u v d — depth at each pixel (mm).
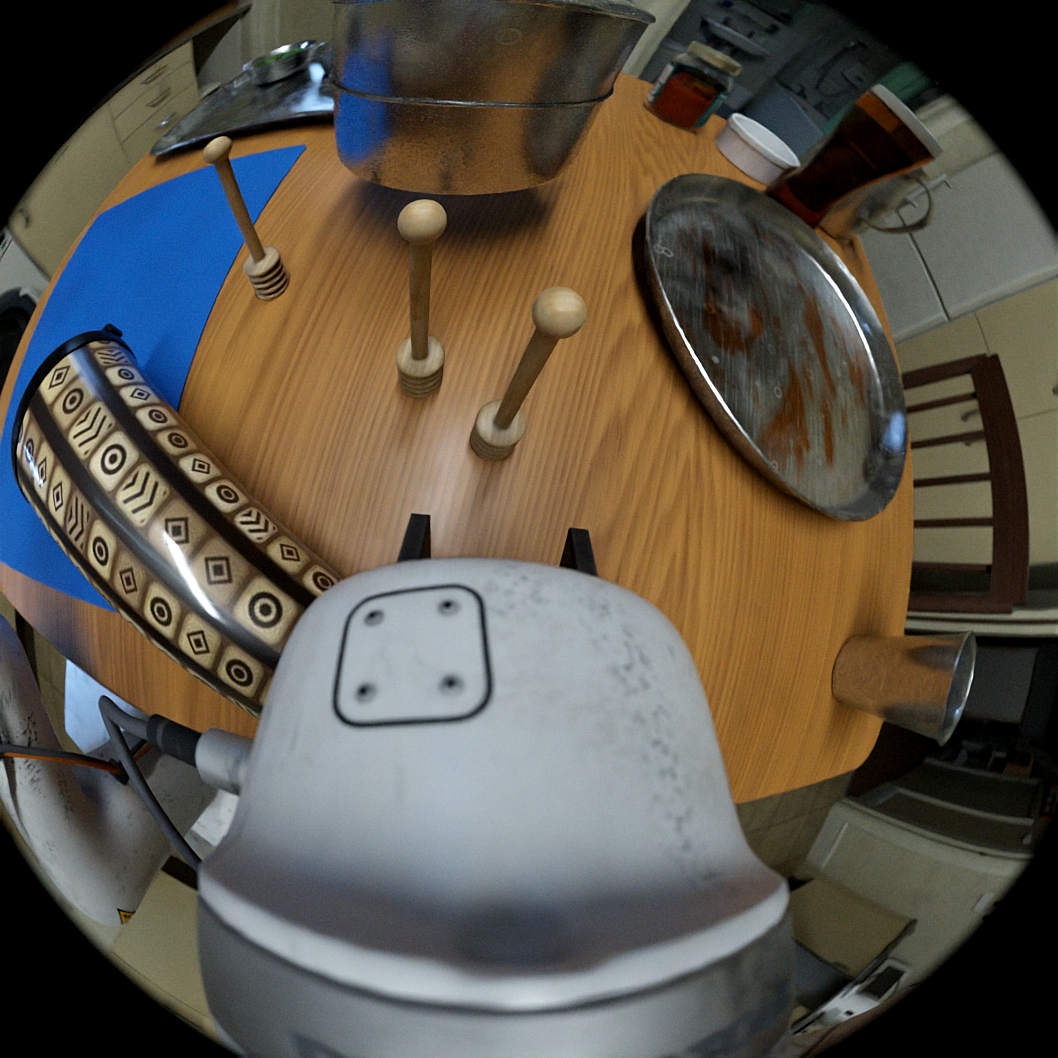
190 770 165
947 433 734
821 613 230
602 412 201
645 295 214
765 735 213
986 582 682
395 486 176
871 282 309
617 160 226
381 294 179
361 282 177
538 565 62
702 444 213
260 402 163
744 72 1189
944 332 690
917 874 498
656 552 202
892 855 707
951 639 143
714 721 204
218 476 114
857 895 721
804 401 238
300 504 165
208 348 156
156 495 90
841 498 241
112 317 133
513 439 162
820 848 1107
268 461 163
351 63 57
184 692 142
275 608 106
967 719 1634
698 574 207
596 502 196
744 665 211
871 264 946
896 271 822
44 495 64
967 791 799
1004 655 852
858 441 253
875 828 886
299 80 167
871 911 555
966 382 631
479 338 189
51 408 62
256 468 161
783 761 217
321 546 166
